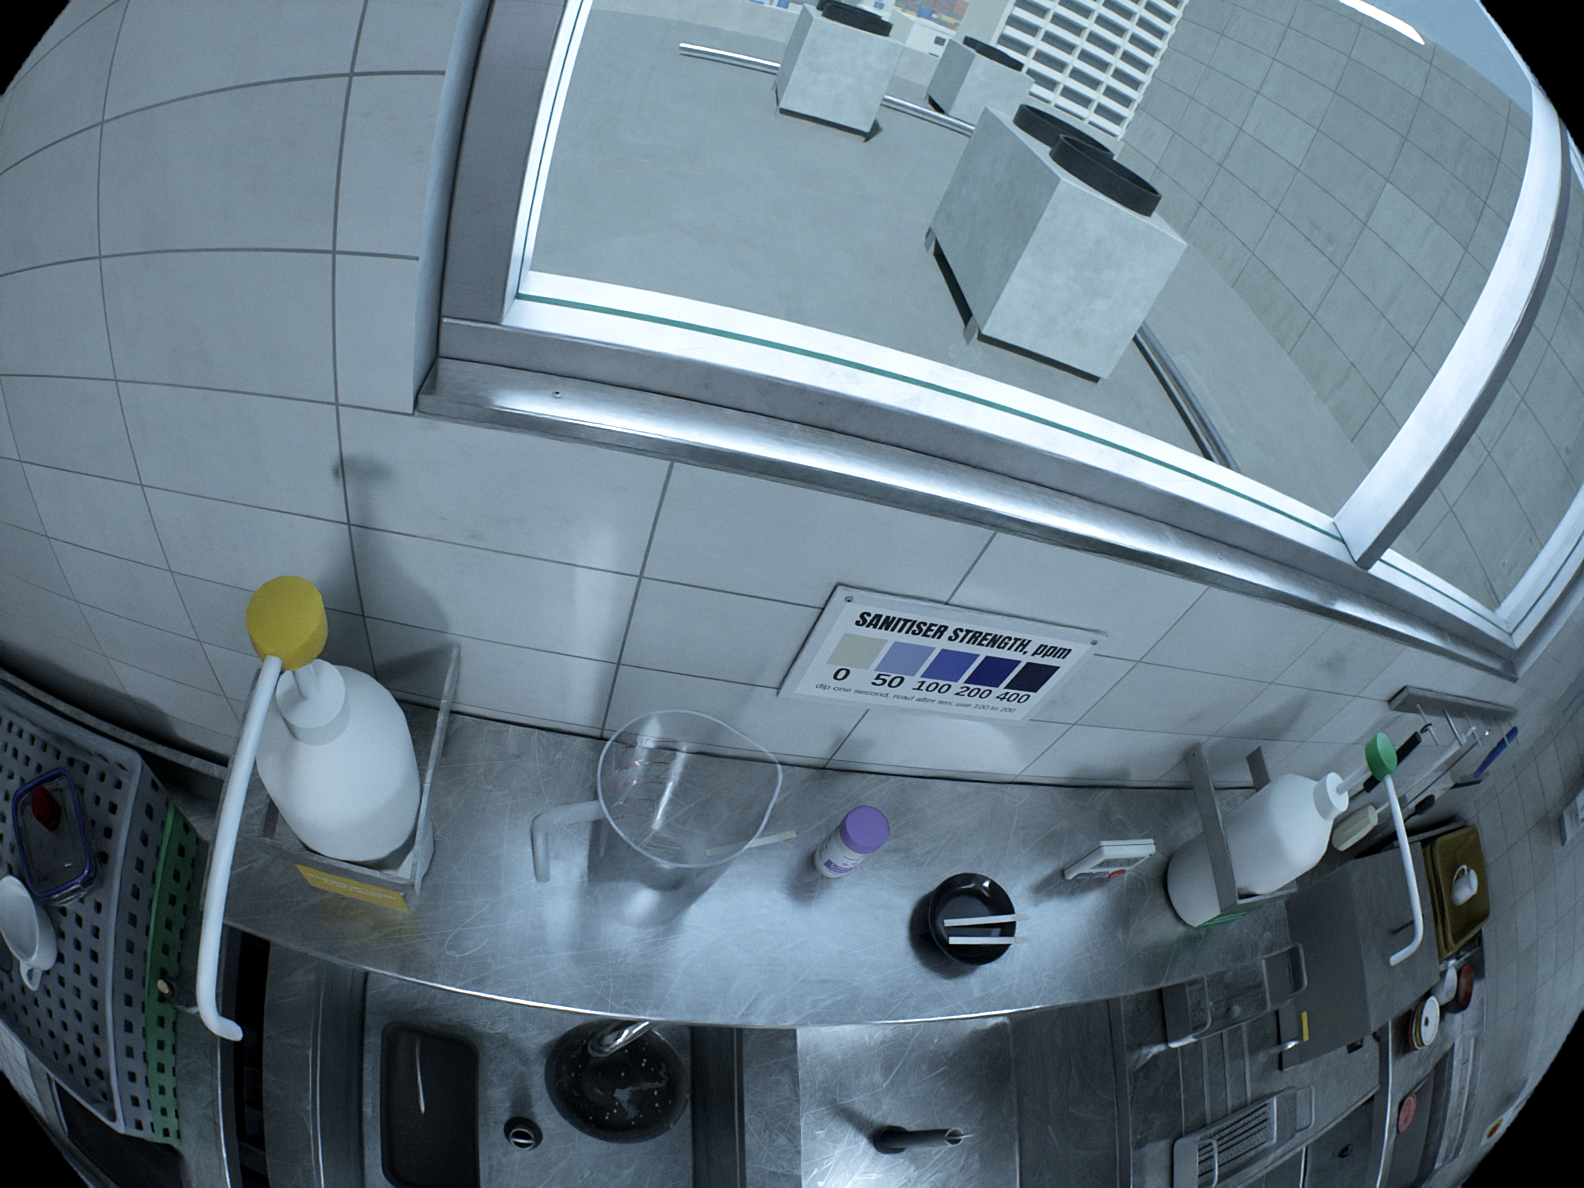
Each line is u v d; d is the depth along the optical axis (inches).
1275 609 21.63
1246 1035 36.85
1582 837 29.90
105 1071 13.74
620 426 16.17
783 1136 28.82
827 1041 43.74
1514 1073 19.83
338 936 18.12
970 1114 41.82
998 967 23.94
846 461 17.63
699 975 21.30
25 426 13.06
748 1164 27.40
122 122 7.70
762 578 19.81
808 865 24.79
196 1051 20.59
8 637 21.82
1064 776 29.59
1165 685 24.69
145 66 6.85
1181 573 20.15
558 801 23.63
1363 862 37.88
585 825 23.40
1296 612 21.84
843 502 17.89
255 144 9.71
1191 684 24.79
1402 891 37.17
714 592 20.18
